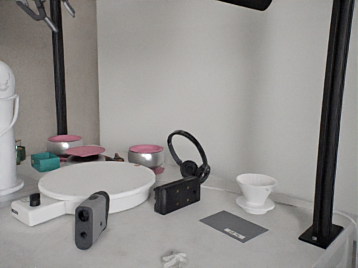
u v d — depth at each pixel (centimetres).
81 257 63.5
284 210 86.4
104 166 100.3
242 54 113.0
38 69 191.7
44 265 61.1
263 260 63.7
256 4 58.9
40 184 84.5
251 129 113.7
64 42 194.5
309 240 70.5
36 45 189.5
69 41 191.3
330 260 75.2
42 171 112.9
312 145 101.3
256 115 112.0
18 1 90.1
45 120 198.0
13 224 76.5
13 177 92.9
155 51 138.6
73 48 189.6
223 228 75.1
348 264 84.8
